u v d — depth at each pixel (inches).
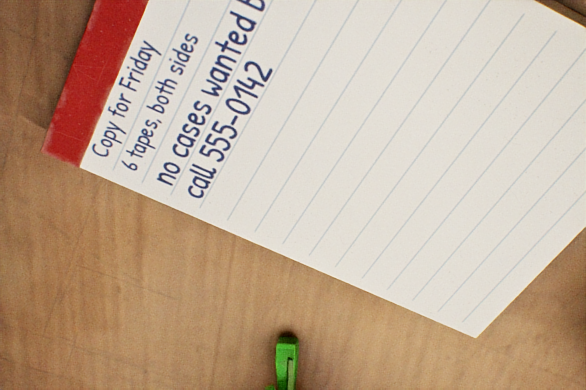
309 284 10.83
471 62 8.29
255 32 8.32
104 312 11.54
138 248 10.74
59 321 11.75
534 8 7.88
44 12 8.78
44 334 11.95
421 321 11.04
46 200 10.39
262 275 10.81
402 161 9.11
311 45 8.35
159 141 9.26
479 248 9.75
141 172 9.55
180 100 8.90
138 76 8.77
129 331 11.73
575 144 8.76
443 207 9.44
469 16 8.00
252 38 8.37
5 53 9.14
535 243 9.63
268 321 11.33
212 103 8.89
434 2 7.94
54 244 10.84
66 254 10.93
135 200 10.25
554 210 9.31
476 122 8.71
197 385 12.32
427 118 8.74
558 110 8.53
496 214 9.42
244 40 8.39
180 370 12.14
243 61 8.54
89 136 9.29
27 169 10.11
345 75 8.52
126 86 8.86
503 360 11.35
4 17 8.87
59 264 11.05
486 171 9.08
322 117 8.86
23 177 10.20
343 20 8.15
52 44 9.01
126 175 9.60
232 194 9.62
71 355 12.18
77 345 12.03
